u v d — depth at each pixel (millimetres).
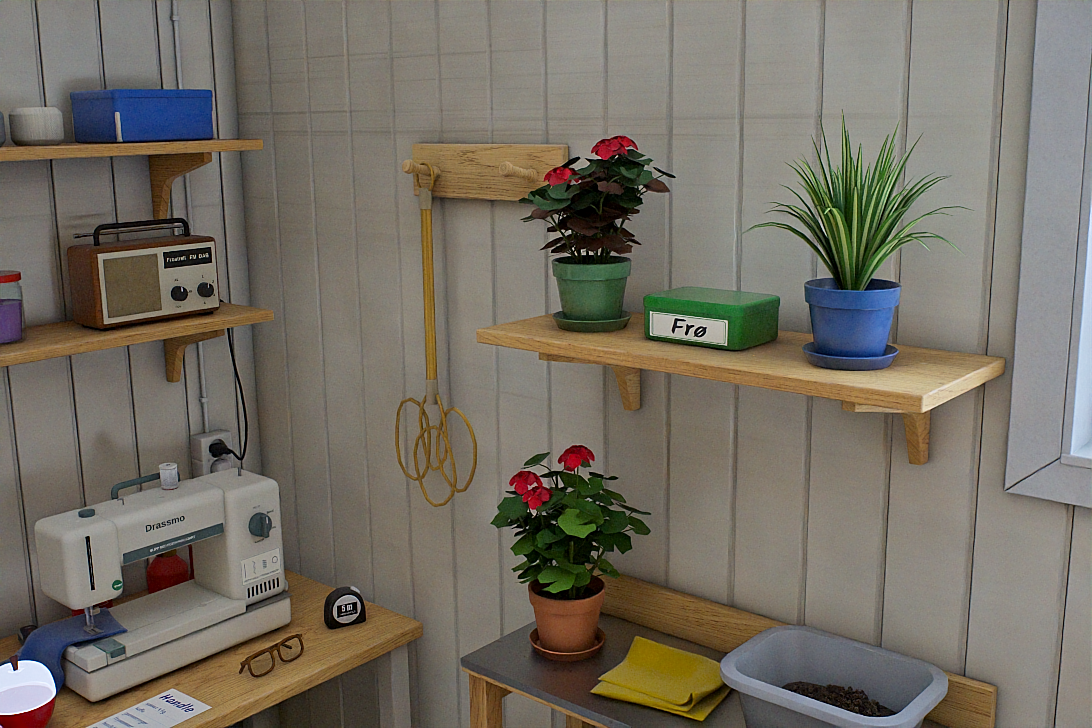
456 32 1924
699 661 1670
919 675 1489
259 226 2368
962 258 1435
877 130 1478
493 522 1717
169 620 1973
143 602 2048
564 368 1893
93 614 1900
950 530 1505
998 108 1379
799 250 1580
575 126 1794
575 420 1896
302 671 1972
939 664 1546
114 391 2225
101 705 1864
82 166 2119
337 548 2379
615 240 1607
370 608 2222
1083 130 1304
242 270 2411
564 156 1803
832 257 1380
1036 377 1385
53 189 2088
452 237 2010
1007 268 1400
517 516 1682
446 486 2129
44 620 2174
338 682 2457
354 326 2223
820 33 1511
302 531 2449
